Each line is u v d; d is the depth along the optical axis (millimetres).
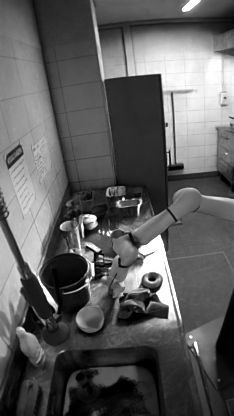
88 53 1583
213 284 2113
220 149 3644
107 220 1677
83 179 2084
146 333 899
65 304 1018
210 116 3613
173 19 2875
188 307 1946
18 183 1062
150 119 1844
